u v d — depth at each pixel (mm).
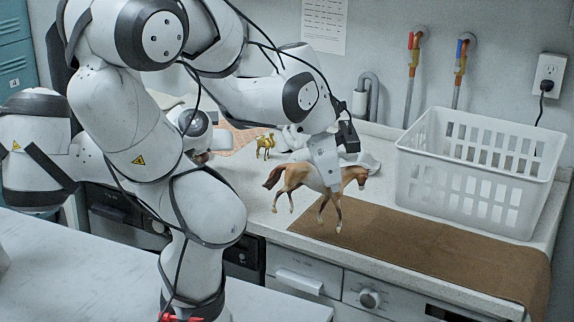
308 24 2081
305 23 2085
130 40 840
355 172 1392
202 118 1451
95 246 1562
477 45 1843
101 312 1351
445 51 1896
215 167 1793
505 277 1373
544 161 1683
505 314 1305
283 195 1664
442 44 1892
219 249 1056
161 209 1081
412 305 1470
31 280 1440
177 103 1928
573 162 1839
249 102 1222
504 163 1823
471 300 1332
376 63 2019
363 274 1513
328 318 1354
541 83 1732
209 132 1470
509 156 1809
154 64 869
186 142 1447
